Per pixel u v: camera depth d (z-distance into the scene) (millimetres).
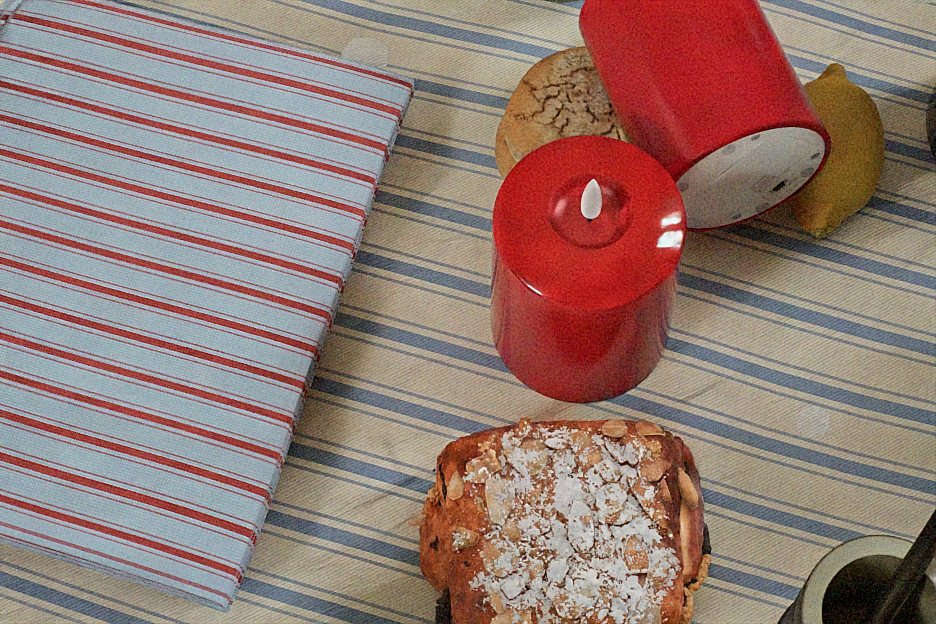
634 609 728
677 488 754
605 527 737
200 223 815
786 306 823
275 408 781
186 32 858
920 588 686
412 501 791
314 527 790
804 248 833
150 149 830
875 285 825
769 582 774
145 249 811
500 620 729
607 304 720
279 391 784
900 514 785
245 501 765
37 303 802
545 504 740
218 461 771
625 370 783
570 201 737
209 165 826
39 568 784
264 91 840
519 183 737
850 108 806
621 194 733
